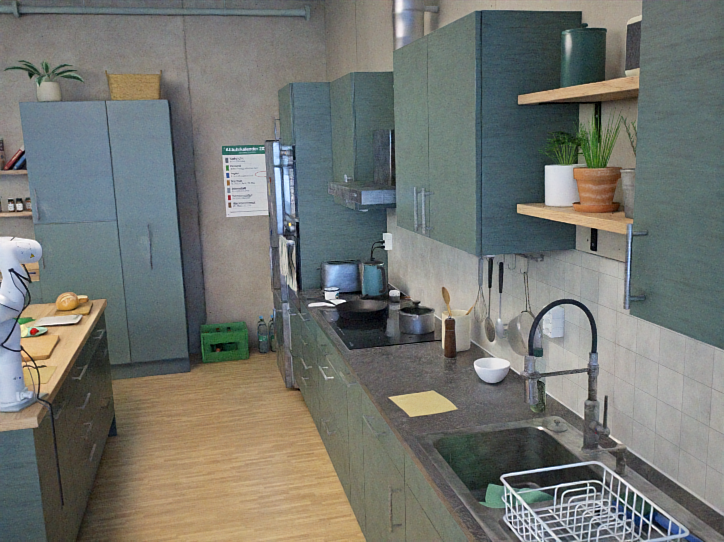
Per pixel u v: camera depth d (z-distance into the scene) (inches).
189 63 228.58
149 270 214.05
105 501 143.53
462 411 92.62
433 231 100.39
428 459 78.95
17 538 97.94
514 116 83.55
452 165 91.00
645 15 50.65
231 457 162.07
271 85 235.98
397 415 91.96
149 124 206.71
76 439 125.29
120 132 205.19
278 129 239.09
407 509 88.26
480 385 102.21
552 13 82.43
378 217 175.53
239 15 229.66
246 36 231.33
